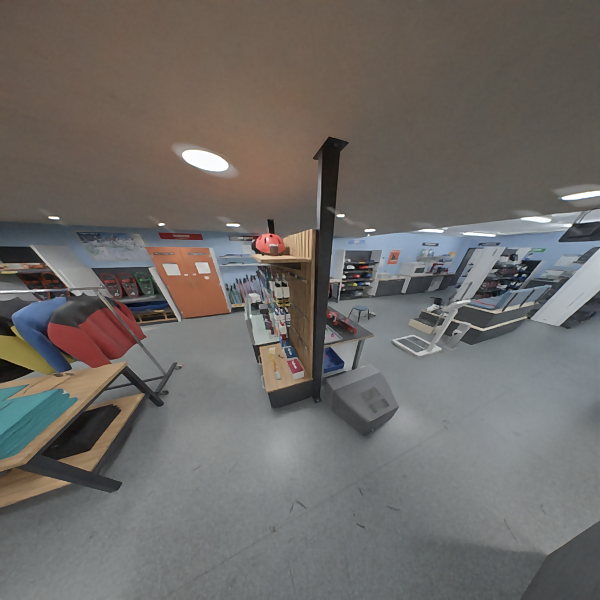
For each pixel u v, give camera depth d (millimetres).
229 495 969
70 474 785
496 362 2162
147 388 1381
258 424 1368
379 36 289
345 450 1193
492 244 5647
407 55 317
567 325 3285
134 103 424
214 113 453
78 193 1100
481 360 2200
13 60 329
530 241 4894
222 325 3184
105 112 452
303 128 506
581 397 1645
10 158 684
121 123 491
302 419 1411
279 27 278
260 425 1360
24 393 942
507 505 938
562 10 257
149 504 933
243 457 1148
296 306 1315
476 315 2462
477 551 793
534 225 3350
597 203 1244
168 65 337
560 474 1071
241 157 665
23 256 2462
